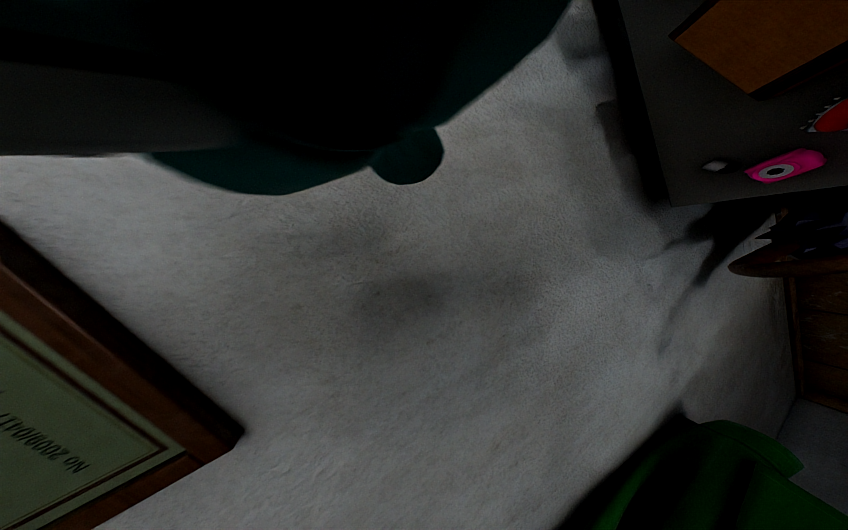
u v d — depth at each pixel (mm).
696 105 248
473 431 229
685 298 407
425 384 205
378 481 191
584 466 308
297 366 163
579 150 274
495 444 242
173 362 136
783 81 171
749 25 168
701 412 460
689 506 282
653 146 340
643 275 346
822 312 663
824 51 152
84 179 119
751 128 228
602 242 301
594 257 295
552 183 258
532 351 257
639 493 321
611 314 317
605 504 295
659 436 391
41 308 105
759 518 251
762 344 603
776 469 287
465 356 221
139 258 128
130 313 128
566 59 258
